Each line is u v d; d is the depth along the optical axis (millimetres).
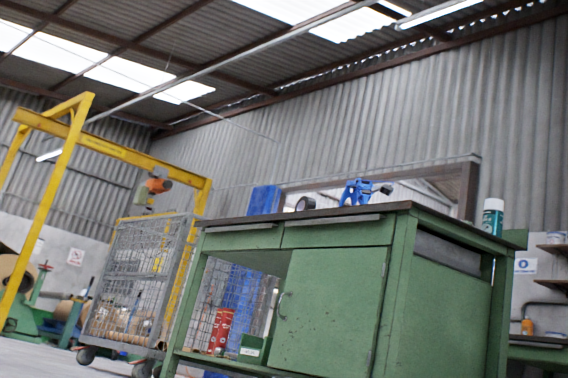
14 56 9257
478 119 6092
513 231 2383
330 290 2179
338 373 1993
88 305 7333
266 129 8983
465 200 5693
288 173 8092
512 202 5426
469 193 5729
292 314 2271
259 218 2659
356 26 7127
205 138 10256
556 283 4534
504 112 5897
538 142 5466
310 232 2412
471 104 6264
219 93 9746
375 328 1962
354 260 2155
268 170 8442
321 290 2213
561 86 5556
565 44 5730
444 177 14986
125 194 11326
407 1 6480
